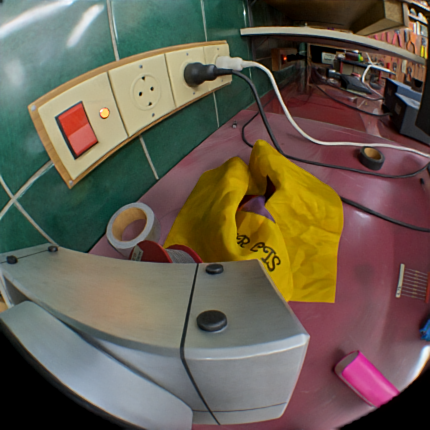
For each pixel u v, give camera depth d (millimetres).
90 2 93
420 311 59
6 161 70
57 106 101
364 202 205
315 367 68
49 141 106
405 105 294
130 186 243
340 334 88
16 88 64
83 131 128
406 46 741
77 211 166
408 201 183
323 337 92
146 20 175
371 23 293
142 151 251
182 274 51
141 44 188
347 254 155
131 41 172
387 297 98
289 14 654
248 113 477
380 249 146
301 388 51
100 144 157
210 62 279
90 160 150
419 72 789
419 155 262
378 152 261
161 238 202
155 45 208
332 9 417
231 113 459
